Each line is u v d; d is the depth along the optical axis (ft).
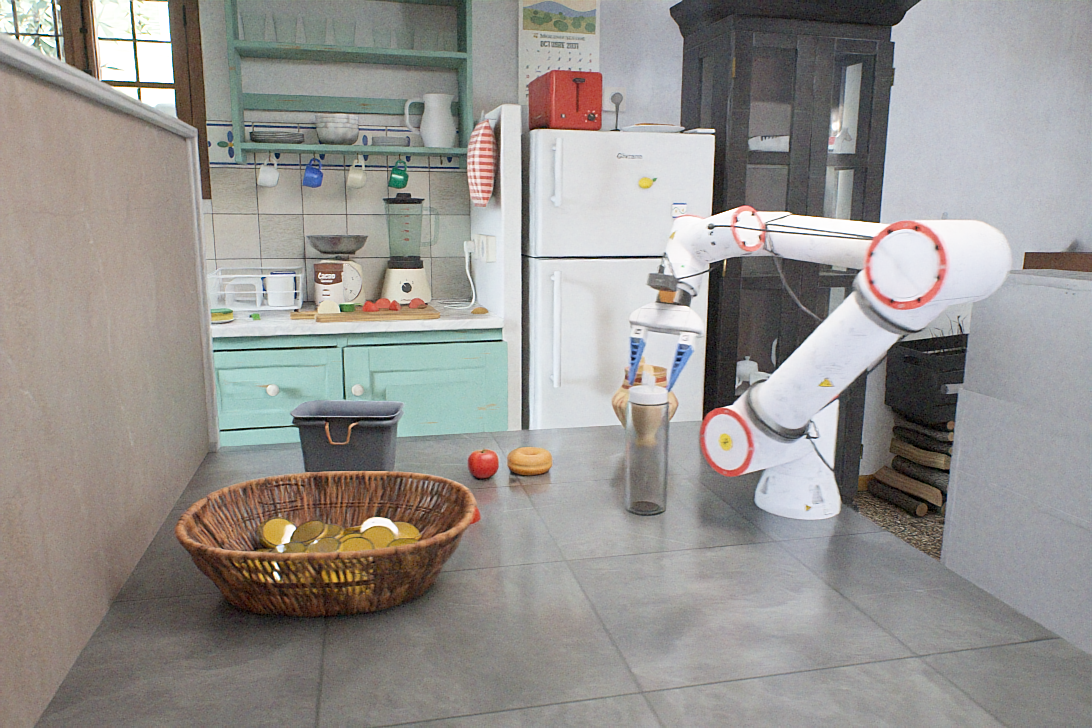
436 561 3.584
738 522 4.582
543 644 3.279
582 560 4.071
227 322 7.609
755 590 3.758
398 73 9.239
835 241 4.316
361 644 3.271
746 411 4.276
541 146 7.667
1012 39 11.268
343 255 9.425
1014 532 7.050
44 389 2.938
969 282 3.437
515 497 4.962
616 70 9.895
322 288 8.476
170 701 2.885
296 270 9.318
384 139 8.814
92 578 3.363
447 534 3.519
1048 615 6.757
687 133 8.282
